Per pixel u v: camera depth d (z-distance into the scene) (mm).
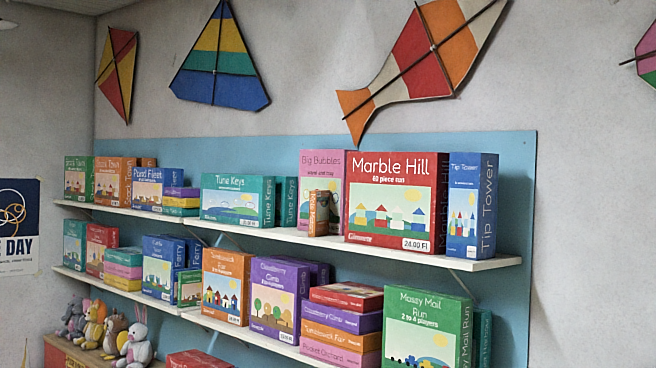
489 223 1484
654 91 1338
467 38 1656
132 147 3023
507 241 1579
